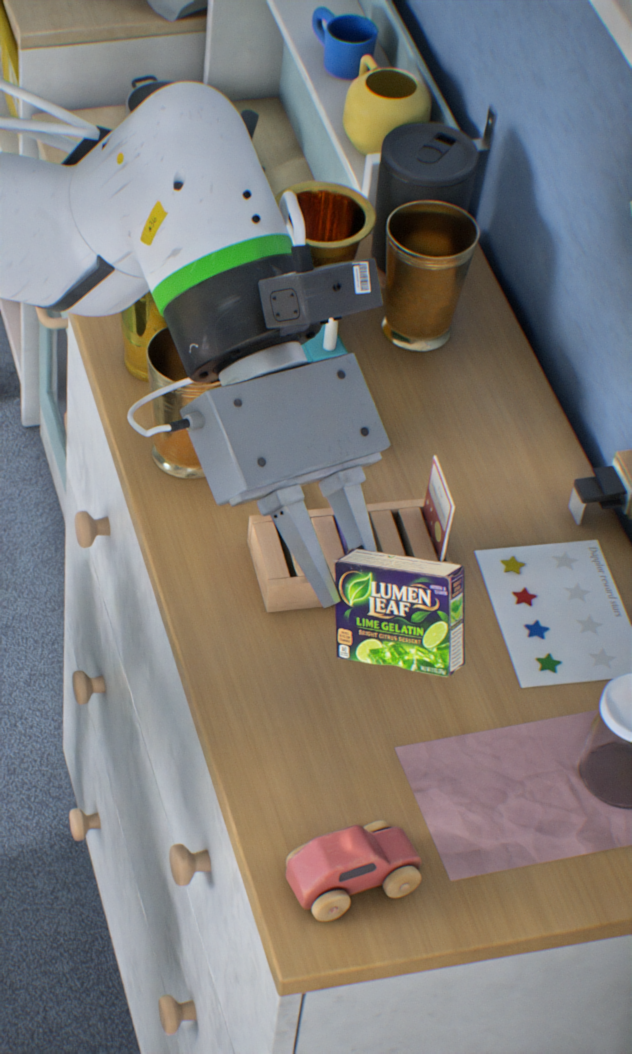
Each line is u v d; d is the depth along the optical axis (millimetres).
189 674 1732
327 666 1743
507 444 1919
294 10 2312
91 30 2599
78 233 1592
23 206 1585
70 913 2516
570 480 1892
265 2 2586
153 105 1522
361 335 2007
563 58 1882
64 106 2669
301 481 1531
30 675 2748
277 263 1517
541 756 1690
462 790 1665
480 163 2114
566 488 1885
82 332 1996
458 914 1591
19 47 2595
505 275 2091
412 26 2249
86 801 2428
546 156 1950
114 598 2048
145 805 2043
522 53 1970
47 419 2936
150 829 2035
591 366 1918
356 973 1562
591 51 1823
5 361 3132
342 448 1540
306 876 1565
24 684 2738
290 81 2629
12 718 2702
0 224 1579
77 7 2624
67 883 2543
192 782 1798
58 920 2509
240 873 1630
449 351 1997
